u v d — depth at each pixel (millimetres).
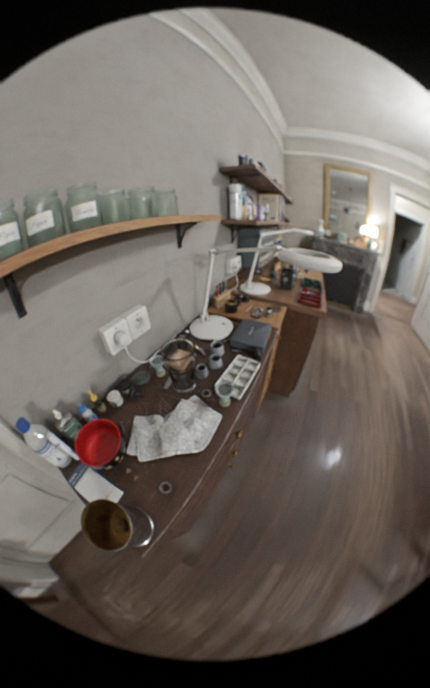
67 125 145
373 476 652
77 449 311
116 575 293
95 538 140
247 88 555
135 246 495
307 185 1975
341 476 740
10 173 115
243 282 1223
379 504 473
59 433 377
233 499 761
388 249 1769
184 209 621
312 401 1266
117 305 503
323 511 592
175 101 313
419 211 1676
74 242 241
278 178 1758
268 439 1064
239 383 555
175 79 229
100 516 199
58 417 327
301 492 731
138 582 286
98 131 219
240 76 422
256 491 787
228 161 753
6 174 109
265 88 632
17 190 152
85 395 457
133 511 214
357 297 2283
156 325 682
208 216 564
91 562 319
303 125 1260
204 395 518
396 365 1401
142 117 280
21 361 273
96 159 268
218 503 746
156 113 302
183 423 438
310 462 878
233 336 702
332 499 636
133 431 422
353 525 442
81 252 354
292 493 738
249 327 749
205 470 345
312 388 1371
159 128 351
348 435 963
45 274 291
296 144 1621
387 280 4286
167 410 486
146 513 252
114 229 302
